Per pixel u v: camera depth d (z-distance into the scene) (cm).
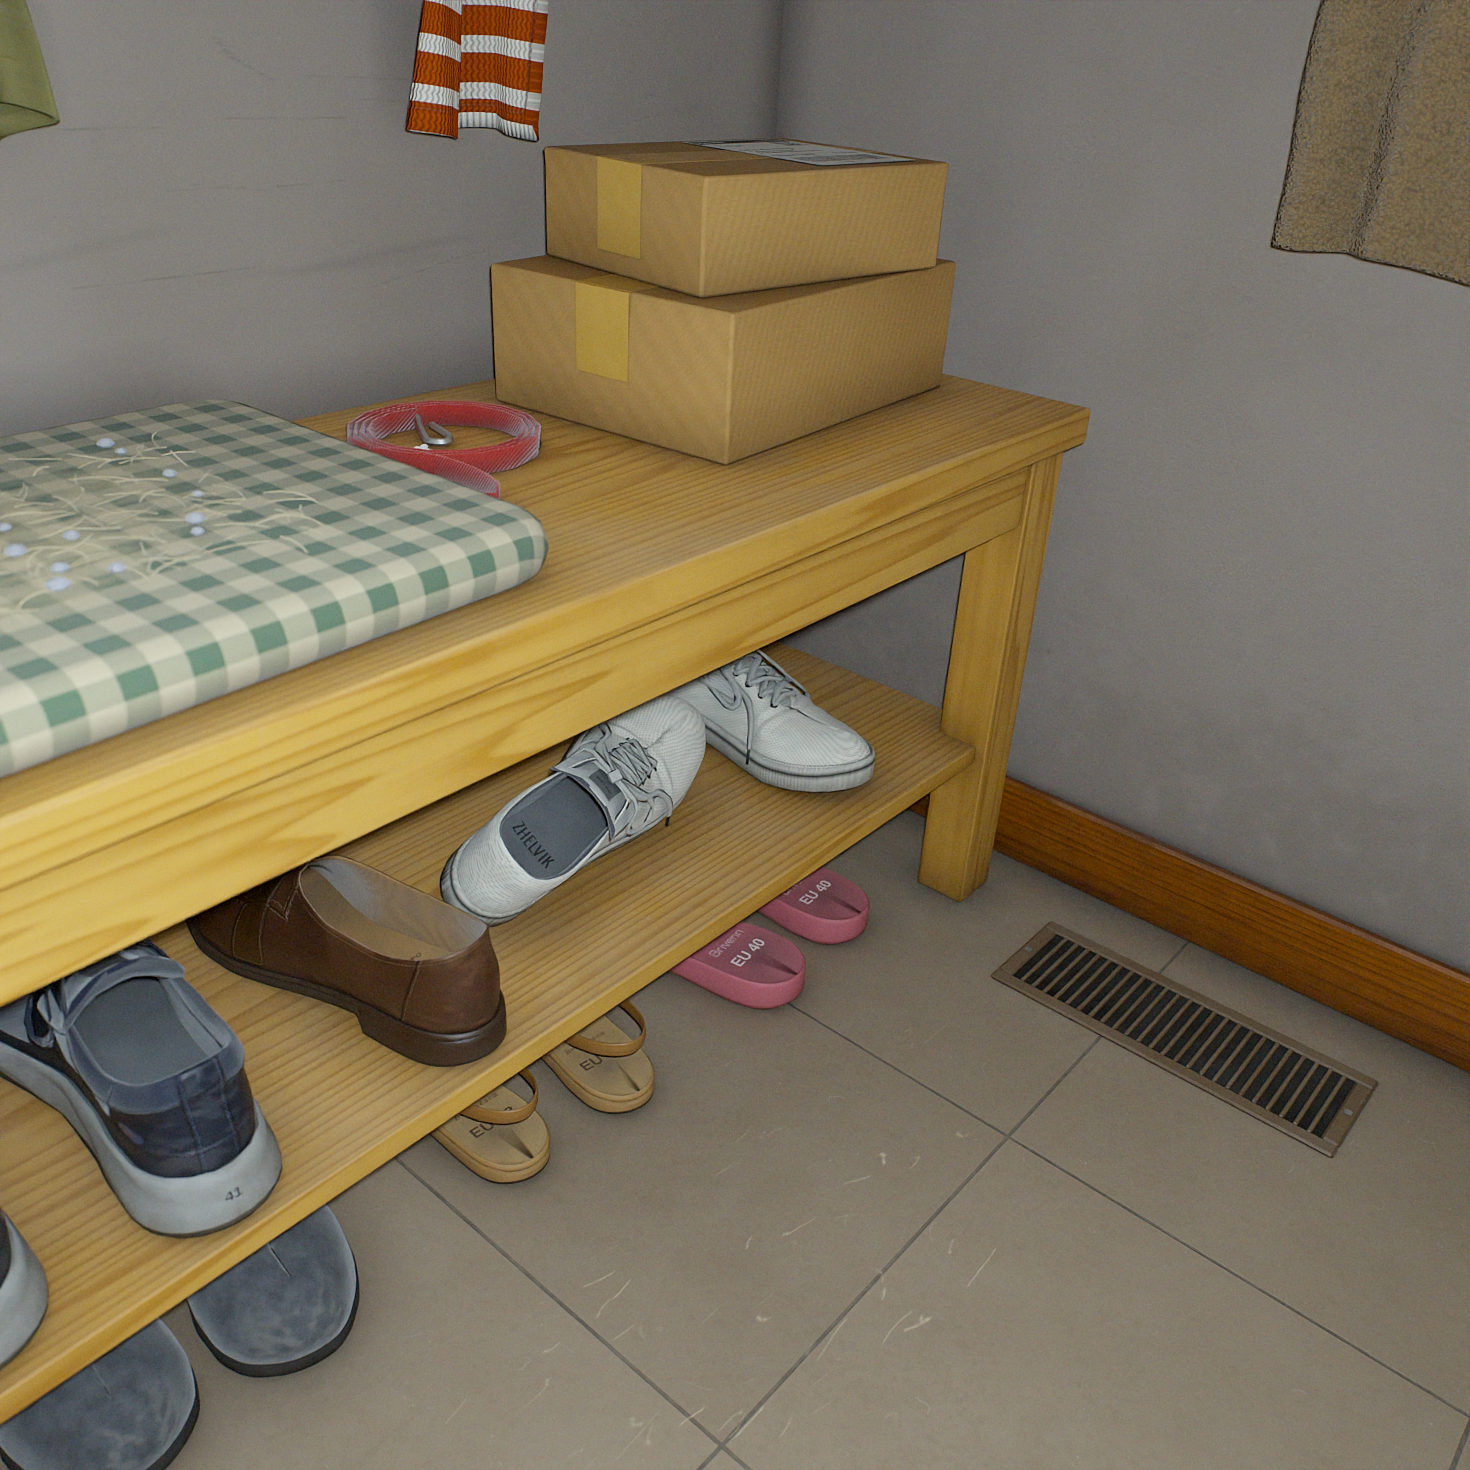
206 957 86.7
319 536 63.8
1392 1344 84.6
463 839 100.0
